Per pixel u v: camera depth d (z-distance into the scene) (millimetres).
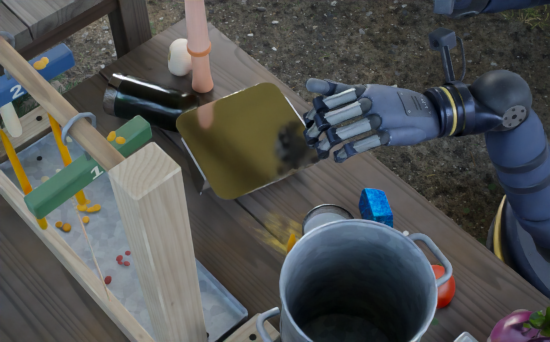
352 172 1234
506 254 1706
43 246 1162
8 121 1038
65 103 702
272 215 1191
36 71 727
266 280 1131
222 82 1335
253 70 1350
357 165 1241
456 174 2101
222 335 1066
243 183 1117
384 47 2352
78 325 1093
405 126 903
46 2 1299
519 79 944
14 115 1037
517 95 932
